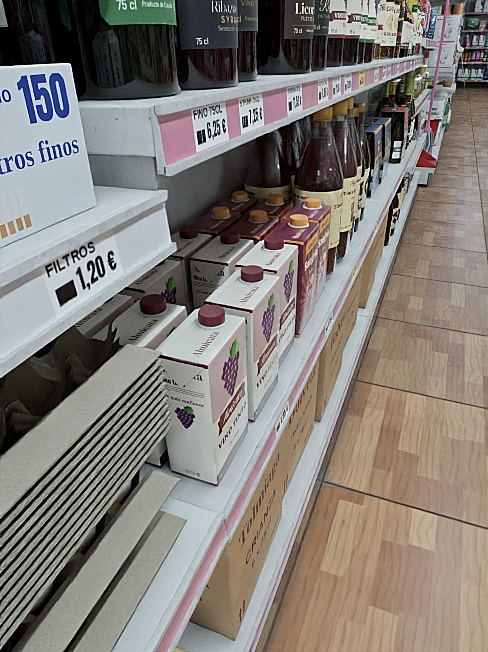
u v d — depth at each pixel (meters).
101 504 0.289
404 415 1.368
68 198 0.247
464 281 2.128
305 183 0.821
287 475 0.944
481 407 1.390
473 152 4.703
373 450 1.253
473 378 1.510
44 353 0.346
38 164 0.224
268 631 0.865
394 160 1.832
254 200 0.845
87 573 0.321
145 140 0.284
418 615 0.881
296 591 0.930
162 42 0.307
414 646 0.834
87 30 0.295
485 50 11.801
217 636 0.732
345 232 0.965
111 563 0.327
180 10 0.345
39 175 0.226
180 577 0.403
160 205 0.296
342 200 0.858
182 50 0.360
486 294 2.013
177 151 0.299
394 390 1.468
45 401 0.301
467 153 4.662
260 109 0.416
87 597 0.306
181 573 0.406
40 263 0.208
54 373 0.320
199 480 0.503
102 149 0.300
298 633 0.861
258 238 0.685
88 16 0.290
